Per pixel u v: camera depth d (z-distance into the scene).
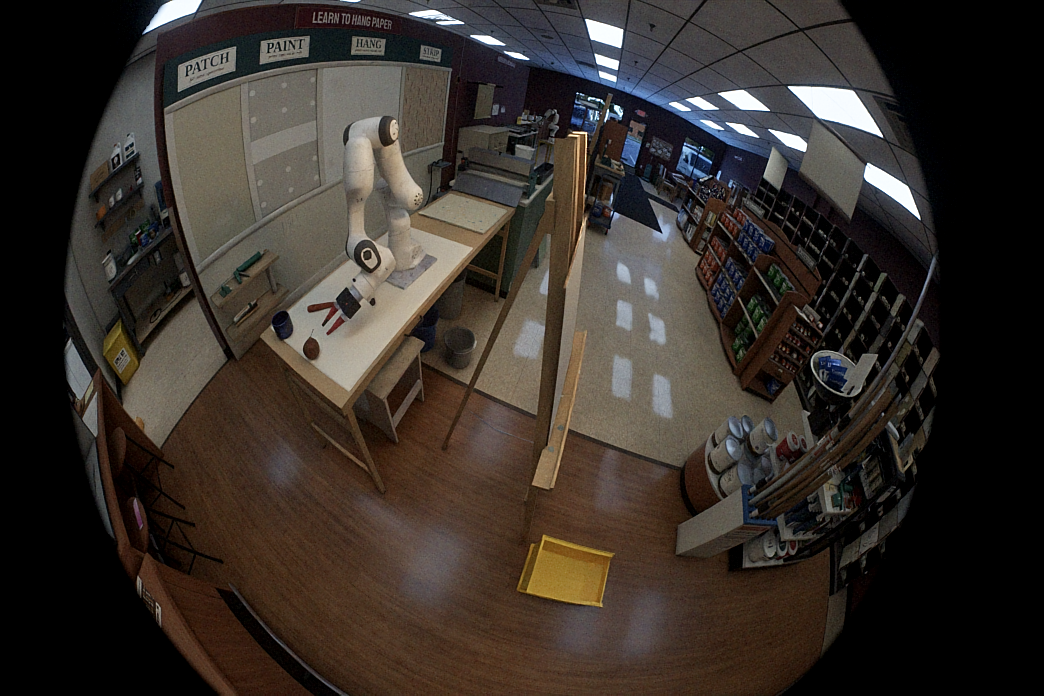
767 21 0.554
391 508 1.274
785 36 0.526
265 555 0.806
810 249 2.849
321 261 2.373
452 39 2.820
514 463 1.609
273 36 0.846
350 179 0.743
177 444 0.888
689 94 4.064
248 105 0.996
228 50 0.587
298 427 1.433
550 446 0.811
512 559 1.193
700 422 1.982
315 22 1.121
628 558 1.210
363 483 1.329
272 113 1.227
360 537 1.108
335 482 1.280
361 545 1.079
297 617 0.643
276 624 0.545
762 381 2.348
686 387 2.258
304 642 0.551
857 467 0.453
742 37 0.989
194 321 1.654
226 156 1.016
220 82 0.680
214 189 1.020
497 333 0.895
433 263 1.383
